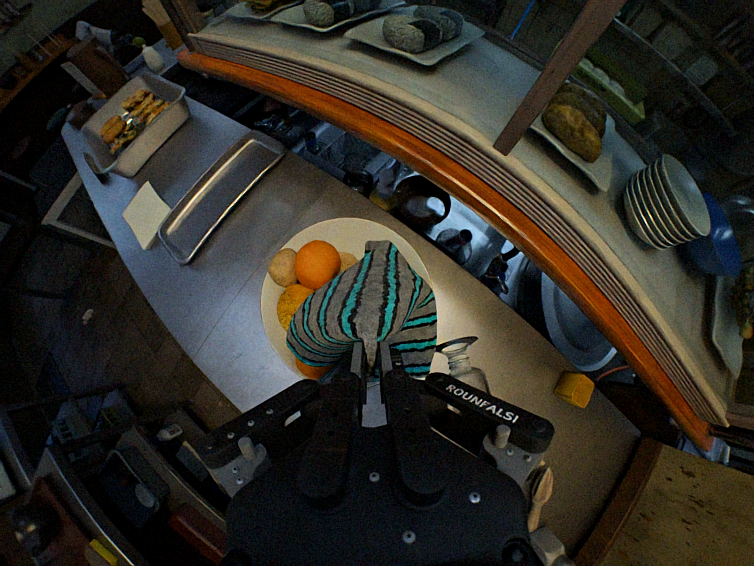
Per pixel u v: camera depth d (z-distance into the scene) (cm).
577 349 56.2
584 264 19.0
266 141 40.8
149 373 116.3
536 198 18.0
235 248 37.3
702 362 14.3
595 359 55.8
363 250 34.9
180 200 36.7
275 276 27.6
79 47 26.7
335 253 27.6
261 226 38.3
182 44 49.7
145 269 35.8
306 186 40.1
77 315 118.7
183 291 35.4
